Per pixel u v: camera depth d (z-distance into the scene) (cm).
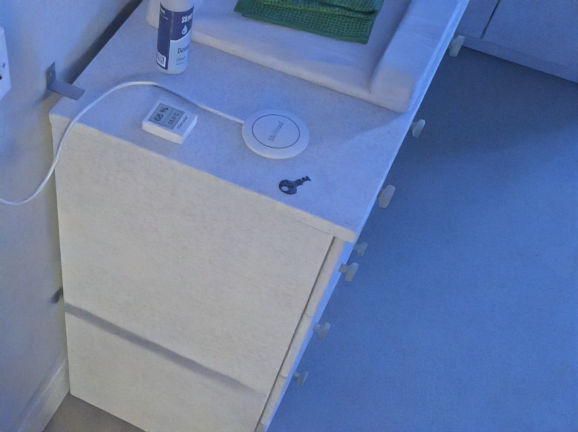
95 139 106.7
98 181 114.5
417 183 217.5
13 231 119.9
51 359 165.0
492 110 233.8
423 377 184.3
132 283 131.2
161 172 106.2
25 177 115.6
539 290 198.4
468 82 240.4
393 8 116.8
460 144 225.9
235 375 137.8
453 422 178.2
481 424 178.0
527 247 205.9
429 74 112.3
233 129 105.7
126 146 104.7
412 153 223.7
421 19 111.4
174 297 128.2
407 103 106.0
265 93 109.6
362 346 188.7
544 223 210.4
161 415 165.4
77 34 111.3
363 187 100.4
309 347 188.3
